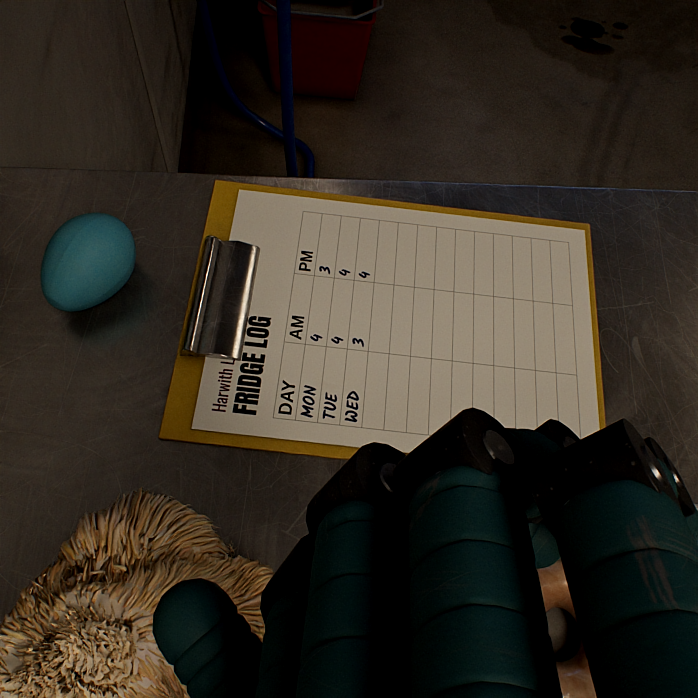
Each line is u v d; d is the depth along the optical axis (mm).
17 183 555
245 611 315
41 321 504
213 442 470
